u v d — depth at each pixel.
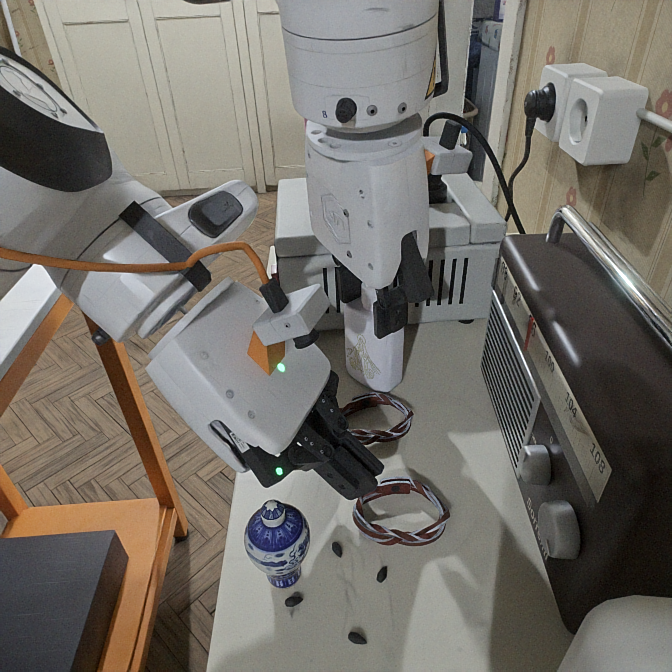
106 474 1.445
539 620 0.324
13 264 0.243
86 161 0.247
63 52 2.663
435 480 0.413
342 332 0.580
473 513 0.387
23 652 0.839
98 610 0.923
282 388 0.336
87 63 2.703
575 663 0.110
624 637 0.100
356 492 0.368
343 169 0.329
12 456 1.514
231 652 0.317
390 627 0.324
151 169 3.040
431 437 0.449
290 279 0.523
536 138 0.710
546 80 0.571
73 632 0.861
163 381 0.317
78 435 1.570
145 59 2.693
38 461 1.494
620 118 0.473
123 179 0.314
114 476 1.438
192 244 0.309
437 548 0.366
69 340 1.976
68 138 0.232
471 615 0.328
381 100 0.281
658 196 0.456
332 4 0.251
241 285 0.362
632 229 0.497
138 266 0.271
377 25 0.254
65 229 0.283
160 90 2.783
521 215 0.780
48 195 0.227
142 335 0.328
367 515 0.390
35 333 0.661
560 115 0.546
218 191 0.316
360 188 0.323
